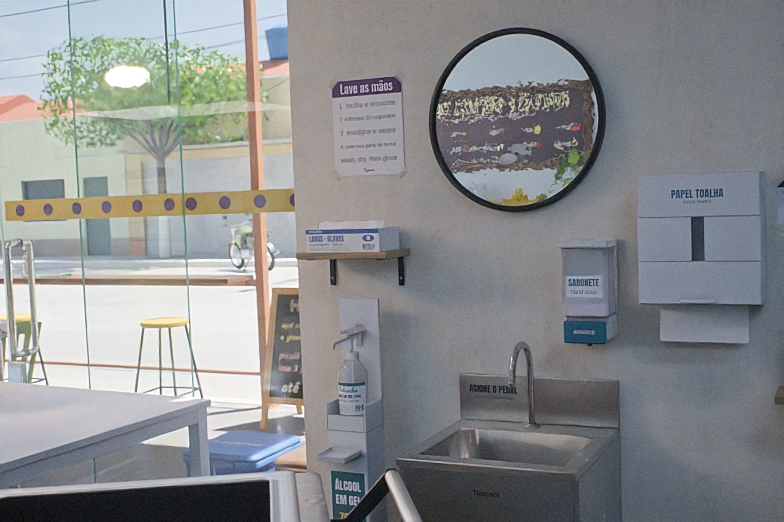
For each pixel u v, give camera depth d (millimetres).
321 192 2797
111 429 2550
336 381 2823
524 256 2559
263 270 7037
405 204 2690
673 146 2379
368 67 2705
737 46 2299
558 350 2539
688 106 2357
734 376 2359
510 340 2592
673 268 2277
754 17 2279
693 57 2343
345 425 2637
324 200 2794
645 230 2297
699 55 2337
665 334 2362
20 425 2633
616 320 2439
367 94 2710
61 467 2411
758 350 2331
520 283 2569
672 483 2441
